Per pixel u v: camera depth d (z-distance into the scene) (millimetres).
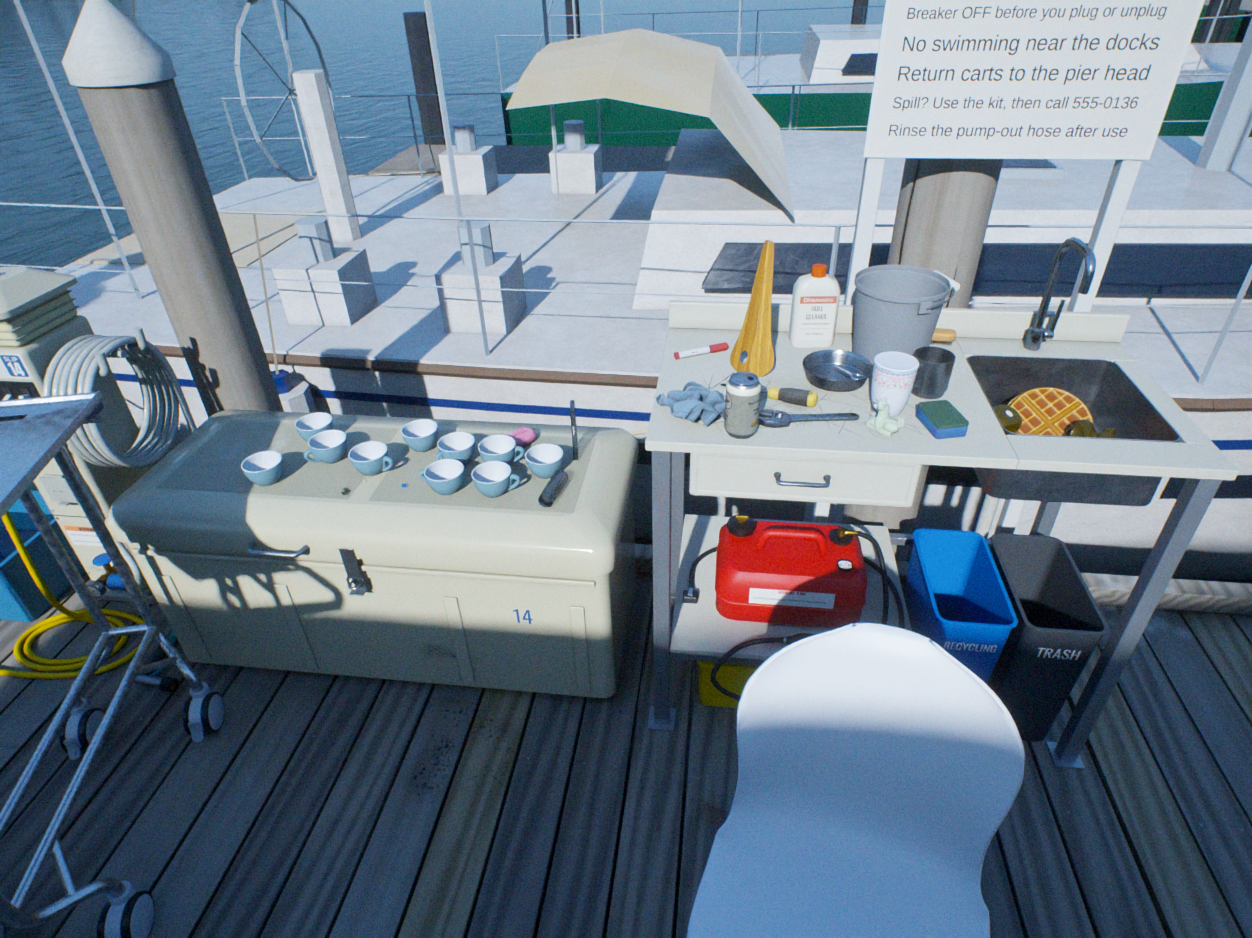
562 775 1881
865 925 1215
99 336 2084
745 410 1430
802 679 1209
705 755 1919
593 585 1774
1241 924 1568
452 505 1813
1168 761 1880
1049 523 2069
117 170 1989
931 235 1833
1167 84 1538
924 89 1595
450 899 1640
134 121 1921
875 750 1227
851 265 1833
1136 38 1500
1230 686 2063
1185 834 1726
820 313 1755
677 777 1870
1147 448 1423
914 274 1709
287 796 1848
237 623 2030
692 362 1752
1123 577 2303
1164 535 1493
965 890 1212
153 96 1924
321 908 1629
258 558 1865
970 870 1212
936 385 1563
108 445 2022
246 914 1623
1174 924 1570
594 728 1992
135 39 1877
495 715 2032
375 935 1583
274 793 1855
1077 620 1817
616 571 1921
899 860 1277
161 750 1962
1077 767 1865
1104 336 1787
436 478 1873
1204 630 2230
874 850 1293
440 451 1914
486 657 1985
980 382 1790
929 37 1541
